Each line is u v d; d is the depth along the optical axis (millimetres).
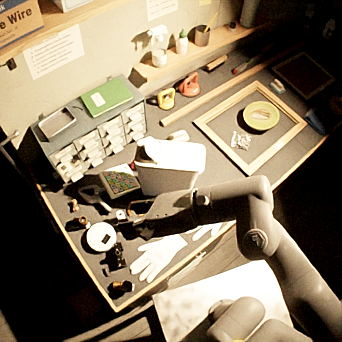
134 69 1209
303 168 2108
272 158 1291
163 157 962
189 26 1238
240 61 1607
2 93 857
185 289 980
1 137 2360
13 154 2278
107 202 1161
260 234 454
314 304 409
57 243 1181
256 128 1299
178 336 893
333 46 1776
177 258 1060
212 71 1553
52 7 656
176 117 1357
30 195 2103
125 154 1275
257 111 1330
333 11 1620
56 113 1054
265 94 1470
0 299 1678
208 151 1297
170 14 1108
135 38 1093
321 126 1370
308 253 1950
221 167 1259
